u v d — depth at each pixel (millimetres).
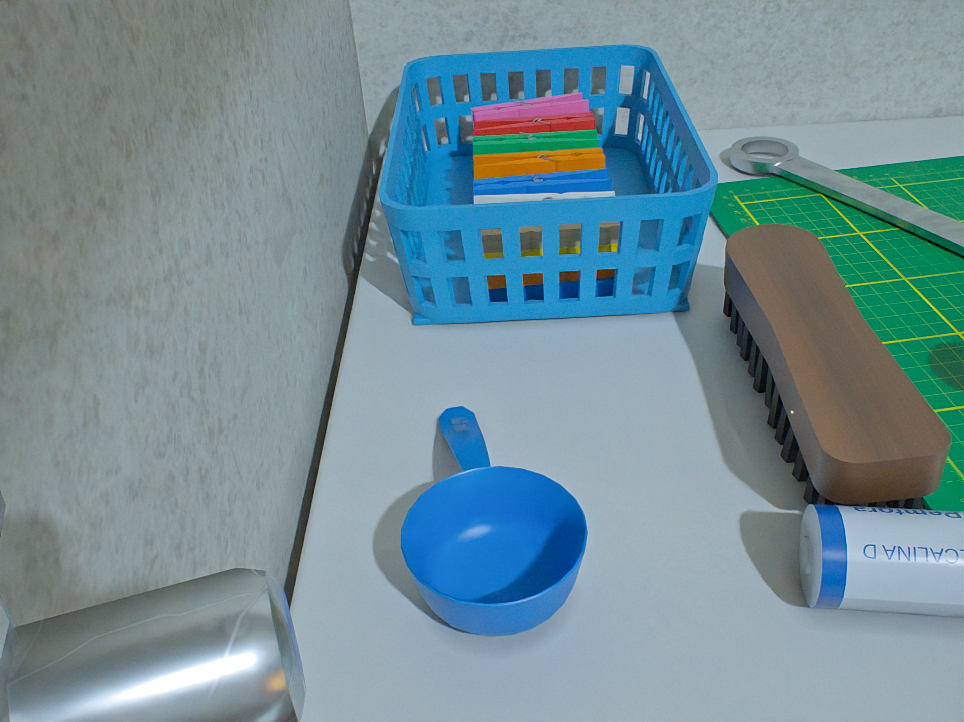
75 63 202
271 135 372
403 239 428
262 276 347
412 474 372
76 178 199
